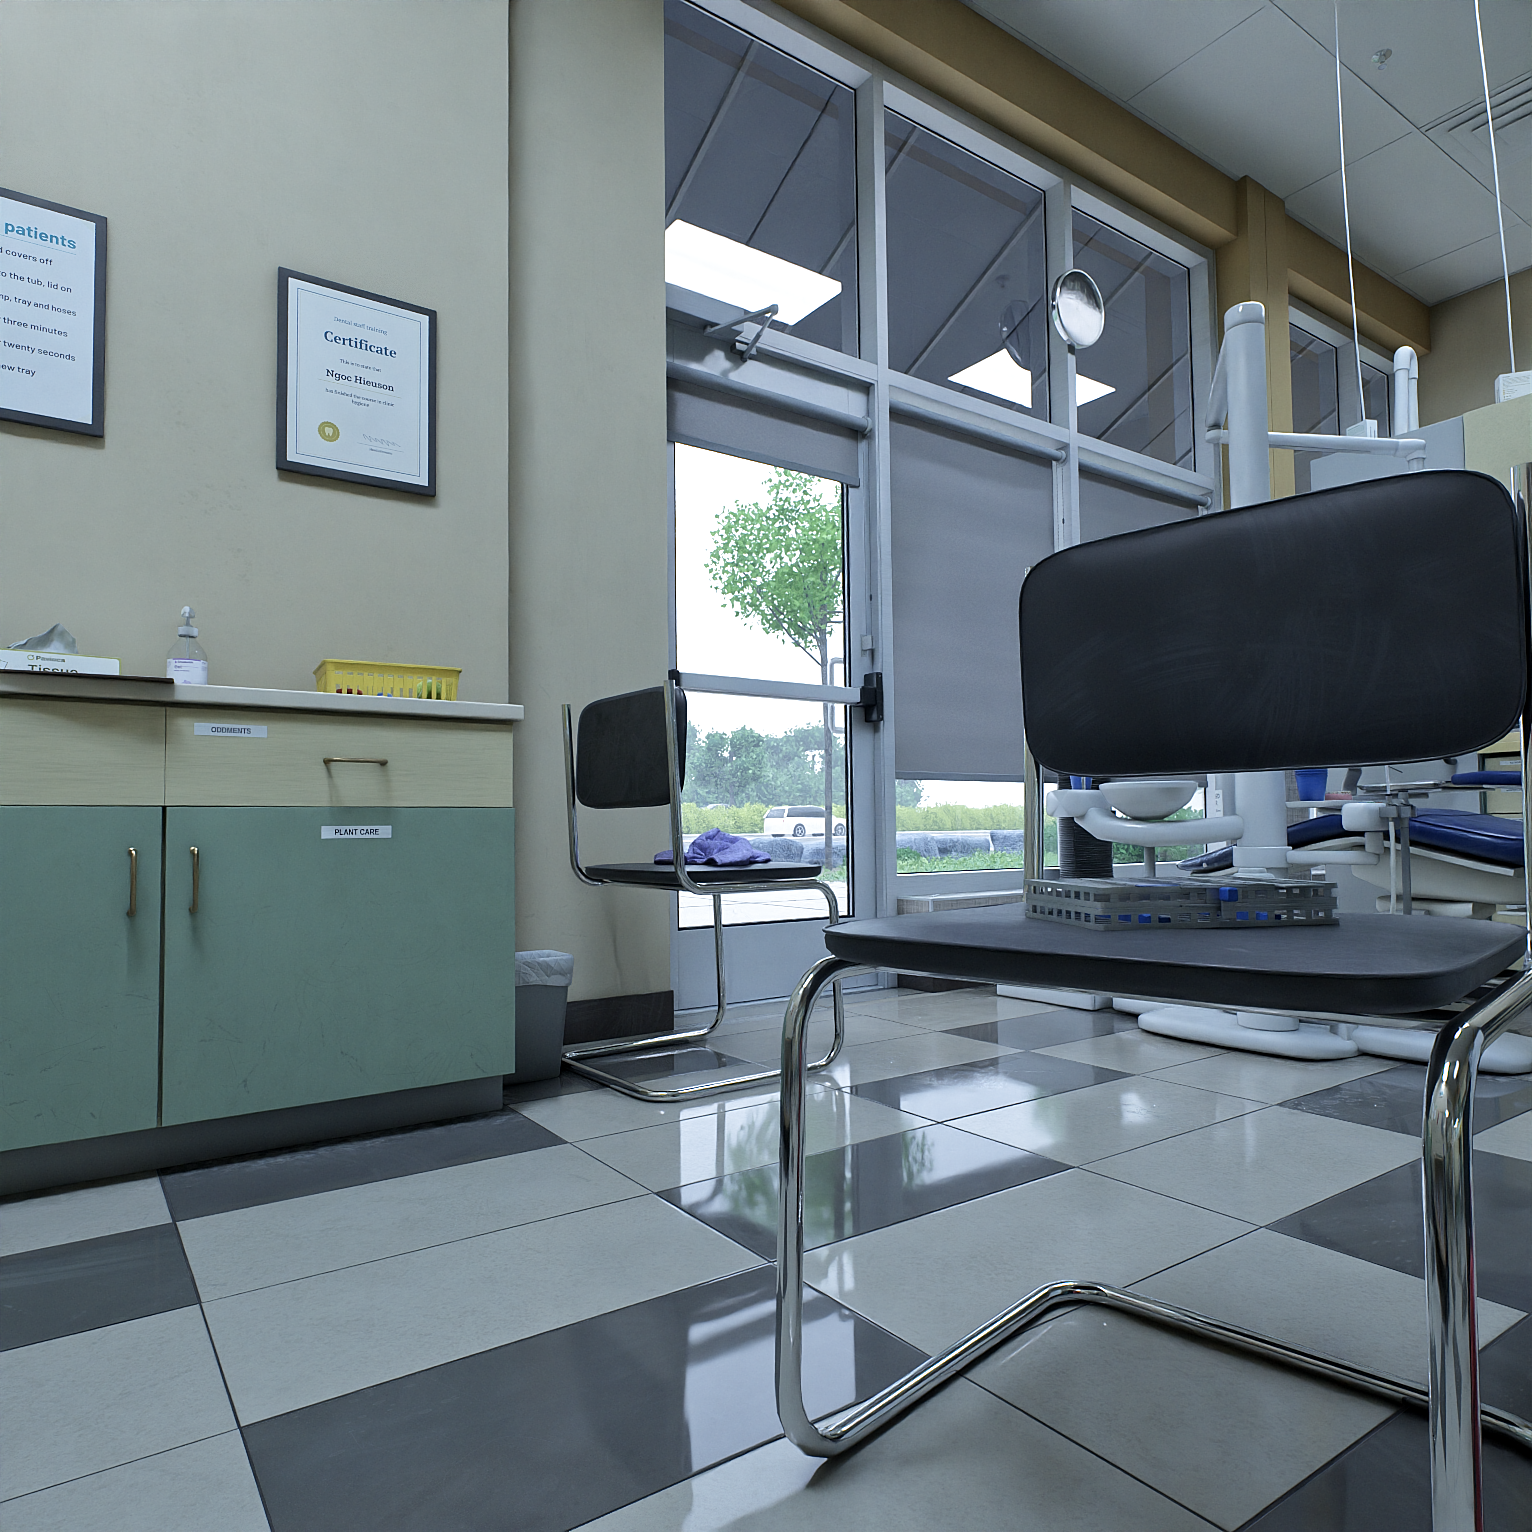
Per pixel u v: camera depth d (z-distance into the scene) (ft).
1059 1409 3.125
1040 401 18.515
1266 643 3.209
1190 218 15.101
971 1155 5.549
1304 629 3.130
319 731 5.820
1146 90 13.707
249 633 6.924
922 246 14.806
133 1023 5.241
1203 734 3.353
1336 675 3.073
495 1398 3.219
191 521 6.752
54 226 6.339
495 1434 3.027
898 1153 5.598
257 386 7.020
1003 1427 3.035
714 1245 4.387
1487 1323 3.631
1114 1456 2.889
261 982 5.591
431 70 7.828
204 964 5.437
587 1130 6.091
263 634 6.974
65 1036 5.073
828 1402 3.177
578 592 8.783
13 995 4.961
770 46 11.435
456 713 6.247
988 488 13.014
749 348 10.466
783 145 12.889
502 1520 2.649
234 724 5.569
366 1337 3.616
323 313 7.240
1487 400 18.709
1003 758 12.960
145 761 5.322
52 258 6.326
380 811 5.995
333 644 7.233
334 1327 3.692
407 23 7.736
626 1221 4.667
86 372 6.403
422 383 7.627
